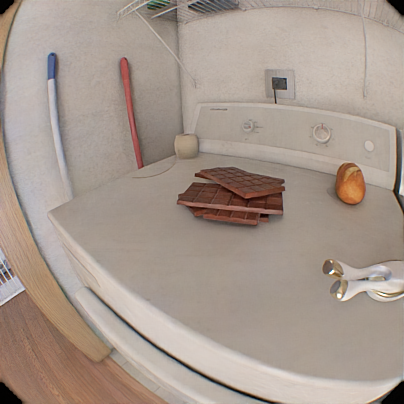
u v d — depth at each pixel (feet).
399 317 0.353
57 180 1.814
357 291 0.455
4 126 1.140
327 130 1.518
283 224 0.984
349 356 0.331
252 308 0.580
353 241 0.791
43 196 1.701
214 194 1.120
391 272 0.473
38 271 1.657
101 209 1.219
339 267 0.526
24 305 3.182
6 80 0.964
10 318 2.635
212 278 0.714
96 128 2.066
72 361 2.312
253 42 2.070
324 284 0.614
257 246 0.855
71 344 2.666
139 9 1.838
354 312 0.468
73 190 2.005
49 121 1.566
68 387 1.727
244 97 2.510
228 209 1.006
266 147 1.881
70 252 1.129
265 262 0.764
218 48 2.364
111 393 1.910
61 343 2.612
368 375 0.231
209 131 2.225
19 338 2.259
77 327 2.125
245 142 1.995
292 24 1.659
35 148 1.514
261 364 0.401
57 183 1.820
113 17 1.626
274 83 1.999
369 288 0.461
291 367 0.368
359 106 1.685
